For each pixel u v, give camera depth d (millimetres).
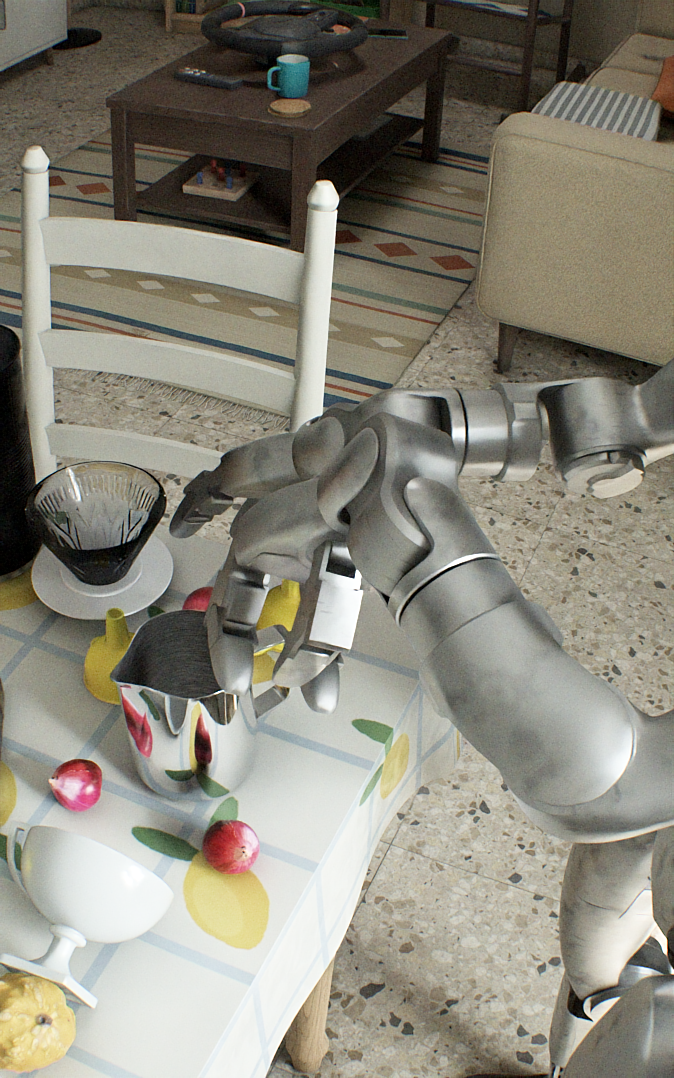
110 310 2850
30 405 1409
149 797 860
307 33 2954
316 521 677
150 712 802
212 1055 709
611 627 2110
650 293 2399
